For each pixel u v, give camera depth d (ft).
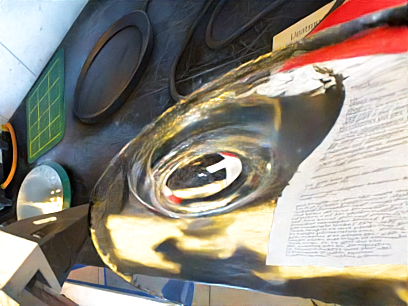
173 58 0.695
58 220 0.231
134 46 0.768
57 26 1.127
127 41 0.792
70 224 0.209
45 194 1.174
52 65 1.289
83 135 1.102
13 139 1.756
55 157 1.347
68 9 1.046
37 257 0.169
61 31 1.155
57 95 1.266
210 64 0.609
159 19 0.724
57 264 0.212
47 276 0.200
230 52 0.569
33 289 0.182
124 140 0.884
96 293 1.080
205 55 0.618
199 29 0.626
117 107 0.887
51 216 0.254
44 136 1.432
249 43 0.536
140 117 0.813
